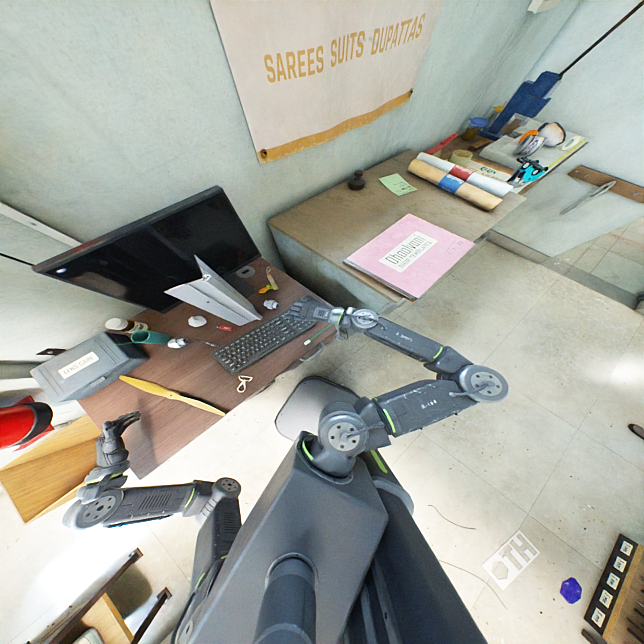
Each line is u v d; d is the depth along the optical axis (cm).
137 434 47.9
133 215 40.6
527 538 96.7
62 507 96.6
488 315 145.5
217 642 19.7
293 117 44.6
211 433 110.7
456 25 52.7
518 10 62.2
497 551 94.3
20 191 29.2
